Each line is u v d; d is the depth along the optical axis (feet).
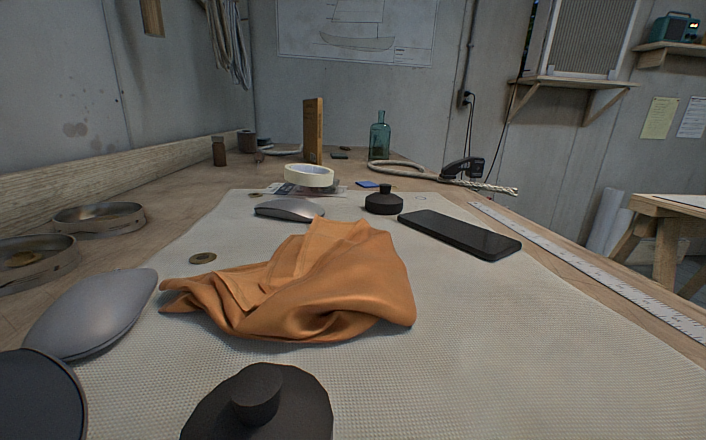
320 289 0.739
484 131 6.313
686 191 7.480
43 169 1.261
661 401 0.578
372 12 5.319
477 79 5.940
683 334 0.778
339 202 1.781
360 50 5.498
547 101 6.267
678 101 6.629
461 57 5.765
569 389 0.595
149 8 1.785
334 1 5.192
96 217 1.344
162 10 2.325
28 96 1.261
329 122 5.861
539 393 0.582
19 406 0.399
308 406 0.442
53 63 1.378
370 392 0.566
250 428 0.397
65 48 1.443
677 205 2.963
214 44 2.783
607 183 7.116
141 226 1.290
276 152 3.549
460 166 2.411
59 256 0.886
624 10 5.270
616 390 0.598
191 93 2.859
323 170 2.006
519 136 6.448
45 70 1.338
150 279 0.812
